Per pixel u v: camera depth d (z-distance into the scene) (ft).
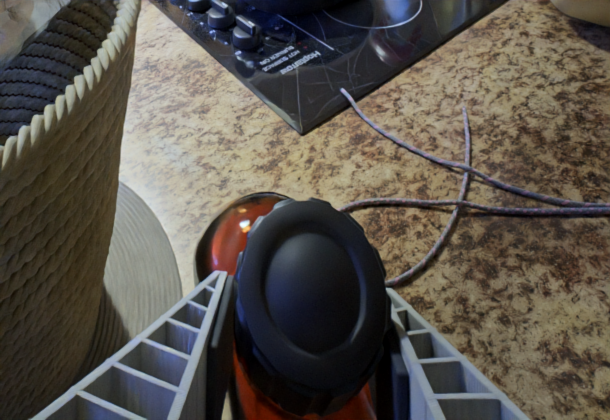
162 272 1.430
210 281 0.376
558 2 1.883
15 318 0.839
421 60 1.988
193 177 1.740
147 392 0.247
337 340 0.283
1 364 0.886
